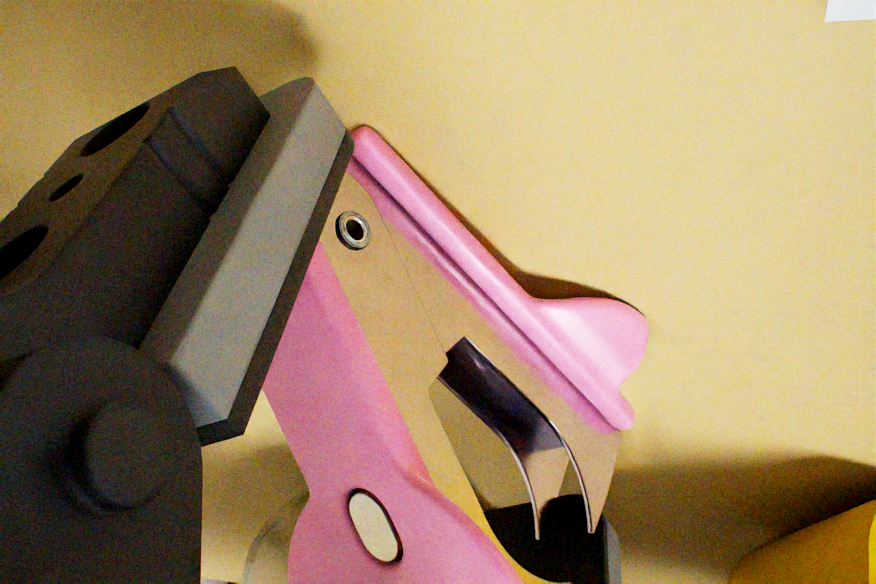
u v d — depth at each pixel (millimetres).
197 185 56
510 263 103
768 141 79
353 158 90
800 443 121
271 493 194
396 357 84
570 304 100
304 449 85
